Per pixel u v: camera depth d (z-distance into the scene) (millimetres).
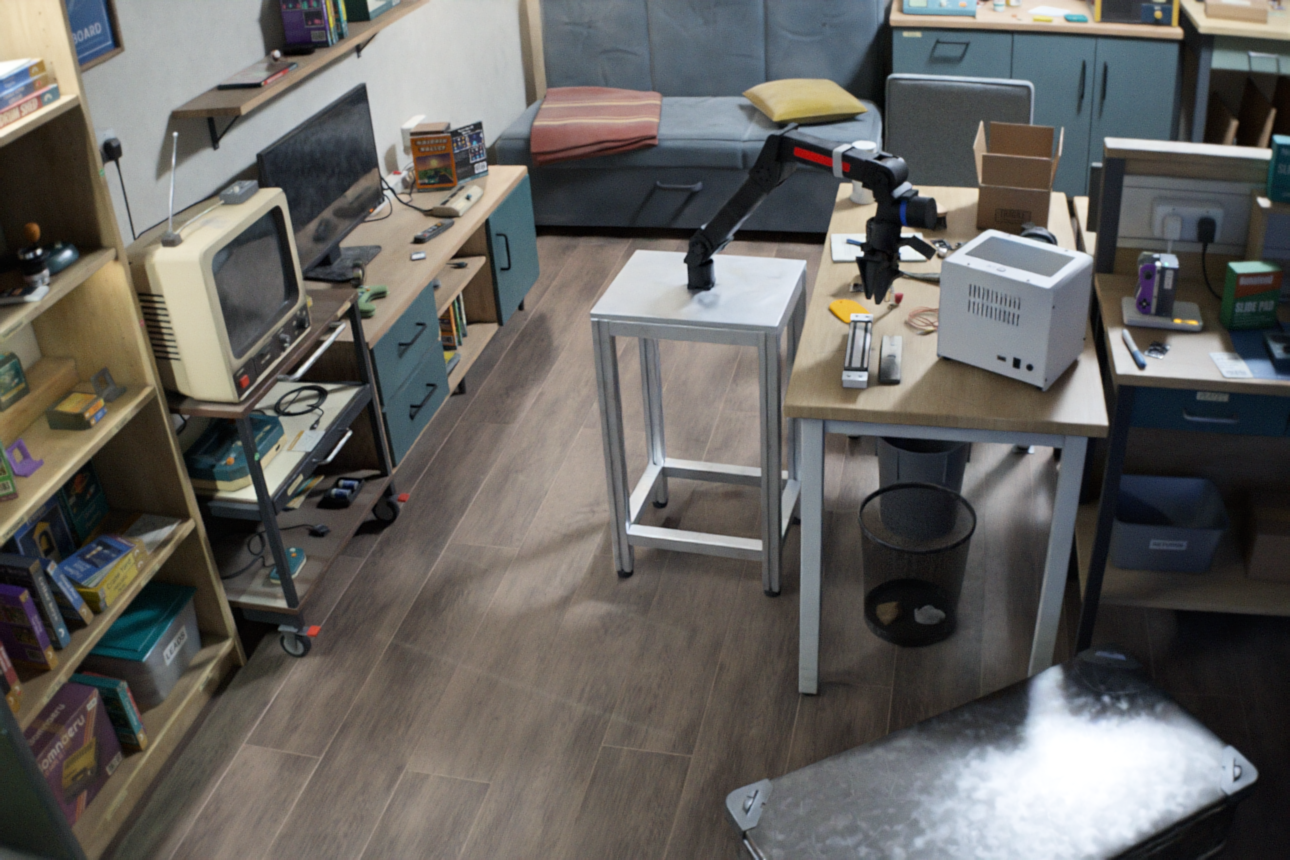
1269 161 2264
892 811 1876
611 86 5199
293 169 3173
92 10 2547
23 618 2131
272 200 2549
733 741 2515
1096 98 4430
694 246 2627
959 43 4428
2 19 2056
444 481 3450
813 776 1957
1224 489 2690
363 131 3545
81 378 2474
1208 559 2462
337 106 3371
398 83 4139
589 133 4652
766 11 4887
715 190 4642
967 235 2797
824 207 4568
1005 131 2903
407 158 4265
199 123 3019
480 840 2339
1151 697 2023
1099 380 2190
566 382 3883
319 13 3246
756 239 4747
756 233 4799
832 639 2758
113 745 2419
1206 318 2284
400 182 4008
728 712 2589
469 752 2547
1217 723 2400
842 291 2584
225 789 2492
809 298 4264
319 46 3300
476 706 2666
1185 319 2252
